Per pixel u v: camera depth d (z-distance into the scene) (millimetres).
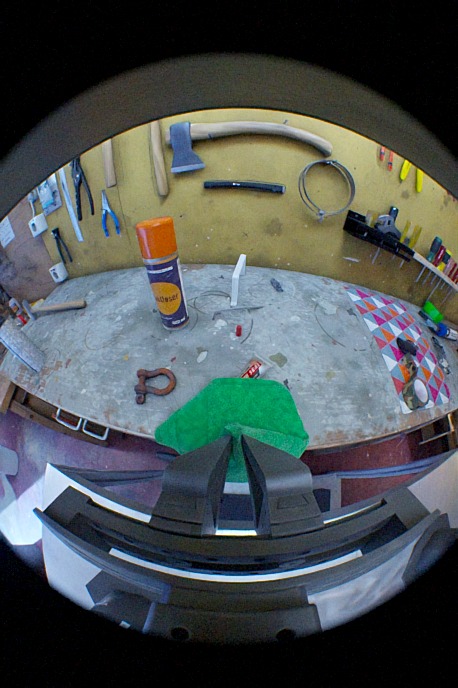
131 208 339
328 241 393
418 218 220
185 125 157
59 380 245
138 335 319
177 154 221
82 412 216
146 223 175
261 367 264
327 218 339
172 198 331
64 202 257
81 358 280
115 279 462
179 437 202
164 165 252
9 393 284
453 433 596
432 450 765
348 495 757
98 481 273
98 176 232
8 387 283
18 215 193
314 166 232
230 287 417
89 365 271
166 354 293
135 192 302
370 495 714
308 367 284
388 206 244
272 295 403
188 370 276
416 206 194
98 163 198
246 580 97
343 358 296
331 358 296
